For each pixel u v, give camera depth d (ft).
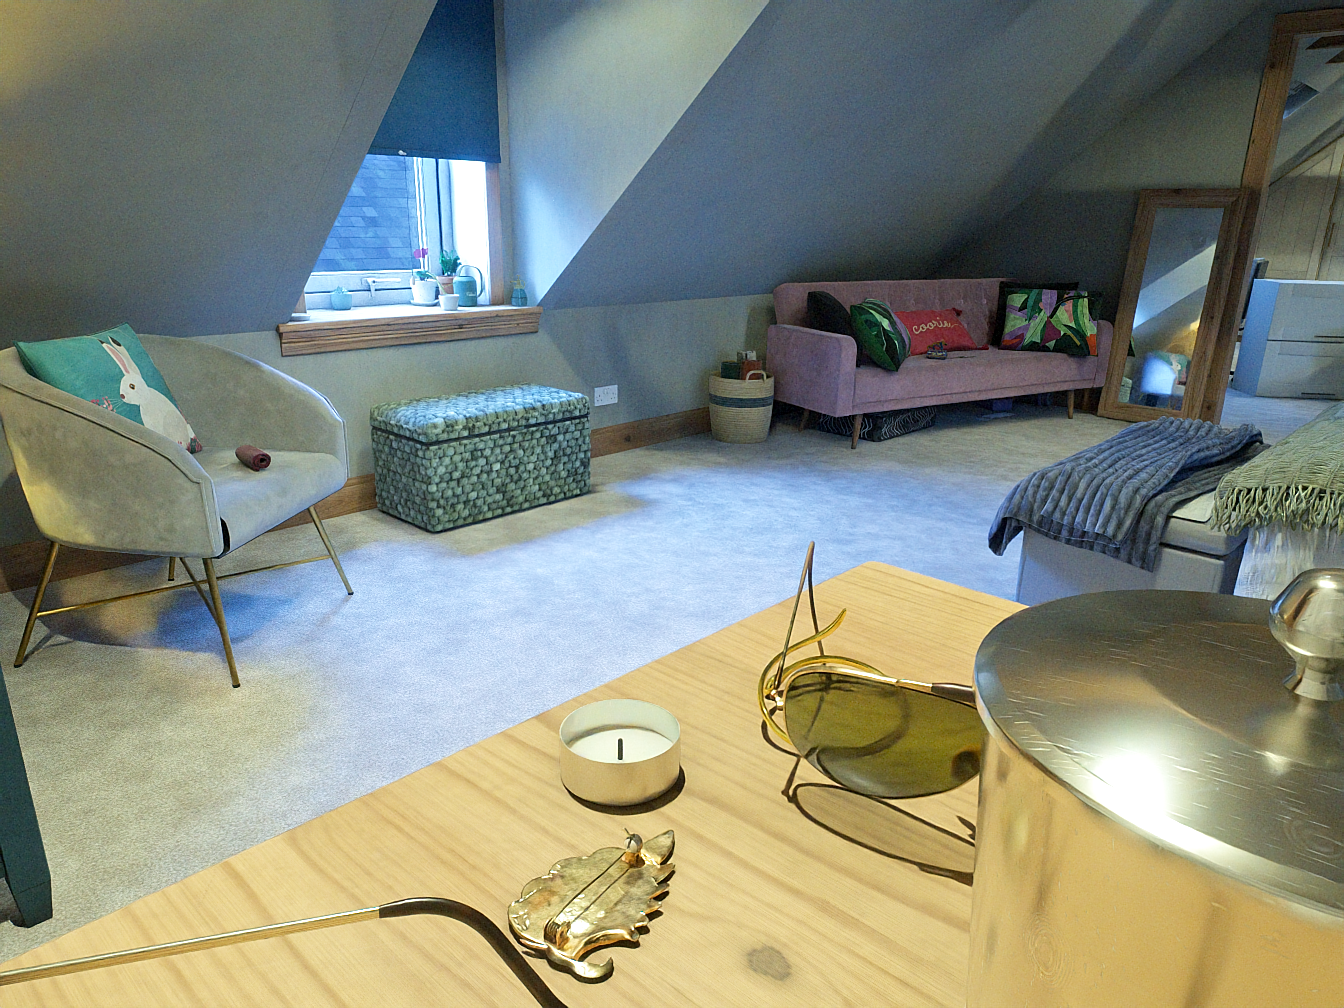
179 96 6.920
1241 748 0.386
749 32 9.499
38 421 6.542
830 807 0.914
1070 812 0.389
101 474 6.621
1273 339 20.220
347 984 0.693
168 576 9.239
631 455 14.445
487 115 11.869
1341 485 5.870
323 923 0.593
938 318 16.835
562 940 0.724
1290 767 0.374
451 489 10.699
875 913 0.775
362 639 8.093
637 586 9.373
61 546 9.165
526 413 11.259
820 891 0.799
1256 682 0.439
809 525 11.343
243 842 5.482
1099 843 0.377
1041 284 17.955
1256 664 0.457
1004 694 0.442
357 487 11.394
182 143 7.329
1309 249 28.356
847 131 12.452
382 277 12.385
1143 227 17.082
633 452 14.629
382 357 11.306
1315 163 27.777
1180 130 16.558
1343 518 5.807
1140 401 17.527
